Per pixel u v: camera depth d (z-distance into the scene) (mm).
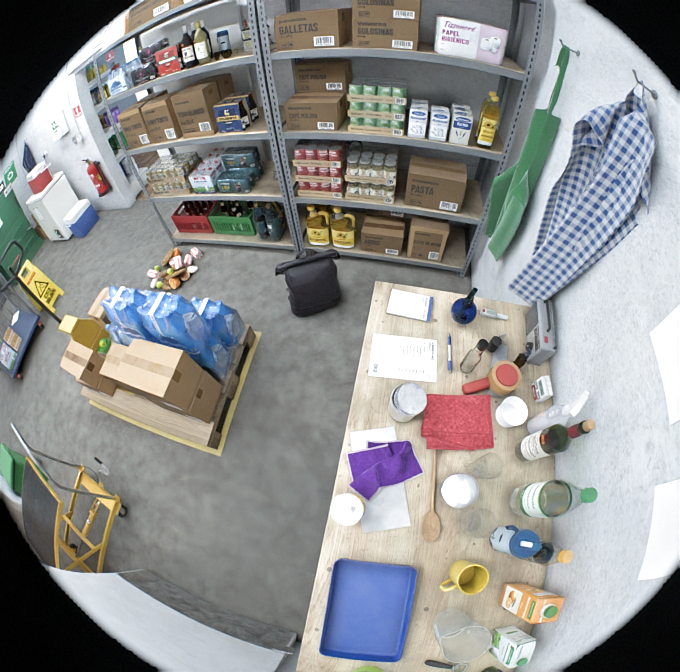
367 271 2310
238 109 1402
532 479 750
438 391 899
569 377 803
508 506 717
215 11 1112
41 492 824
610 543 420
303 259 1790
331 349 1977
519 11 888
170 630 674
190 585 1196
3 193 1591
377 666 484
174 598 1014
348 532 699
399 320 1027
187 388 1338
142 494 1454
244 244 2387
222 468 1580
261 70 1170
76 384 1802
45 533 694
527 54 1091
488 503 726
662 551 241
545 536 659
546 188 1062
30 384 1760
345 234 2161
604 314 667
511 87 1427
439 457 799
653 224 469
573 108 771
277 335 2031
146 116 1404
